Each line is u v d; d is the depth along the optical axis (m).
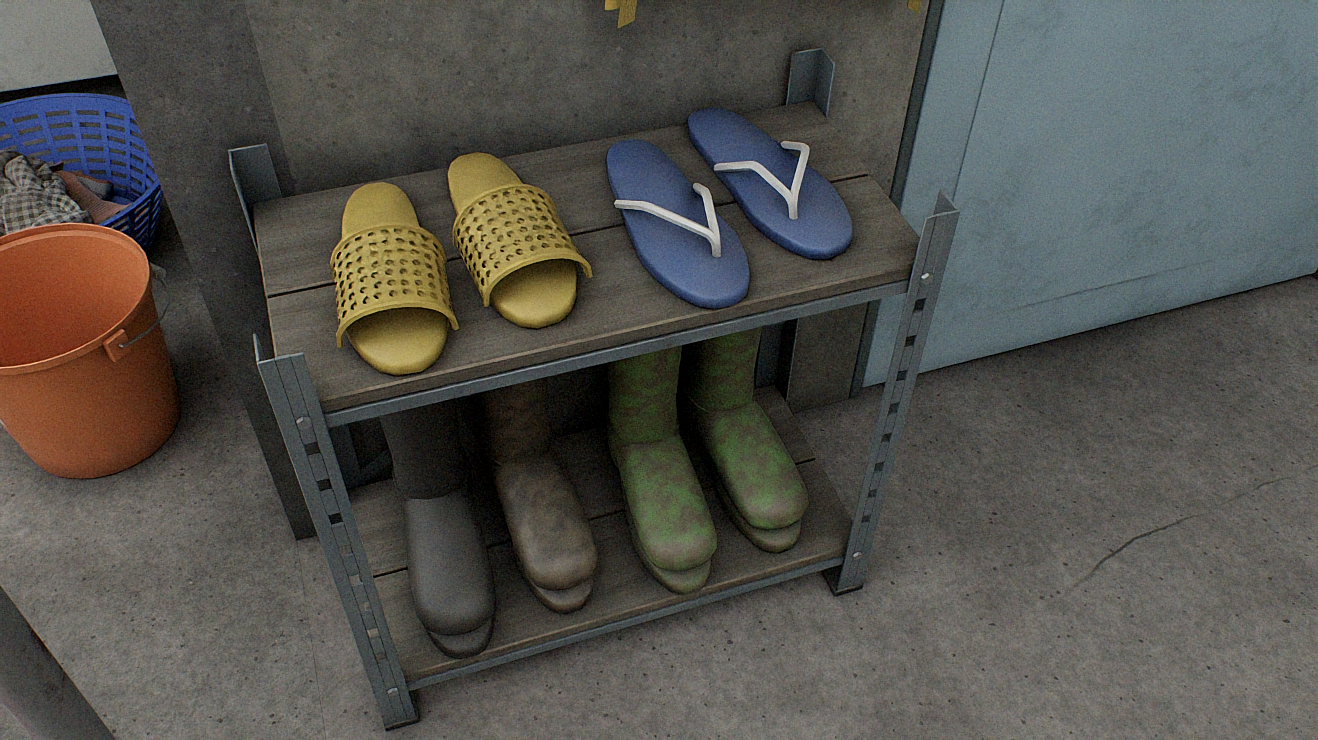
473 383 0.961
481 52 1.084
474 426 1.455
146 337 1.483
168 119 1.026
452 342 0.967
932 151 1.386
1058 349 1.771
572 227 1.078
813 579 1.466
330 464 0.967
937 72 1.299
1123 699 1.355
